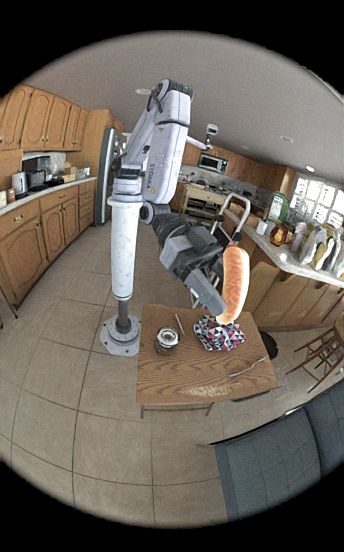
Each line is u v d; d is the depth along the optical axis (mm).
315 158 1279
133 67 454
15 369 670
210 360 480
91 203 2292
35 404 564
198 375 433
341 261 709
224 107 1091
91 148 1815
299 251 853
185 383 407
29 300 1176
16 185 719
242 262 214
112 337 1062
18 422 391
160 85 149
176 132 201
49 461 288
